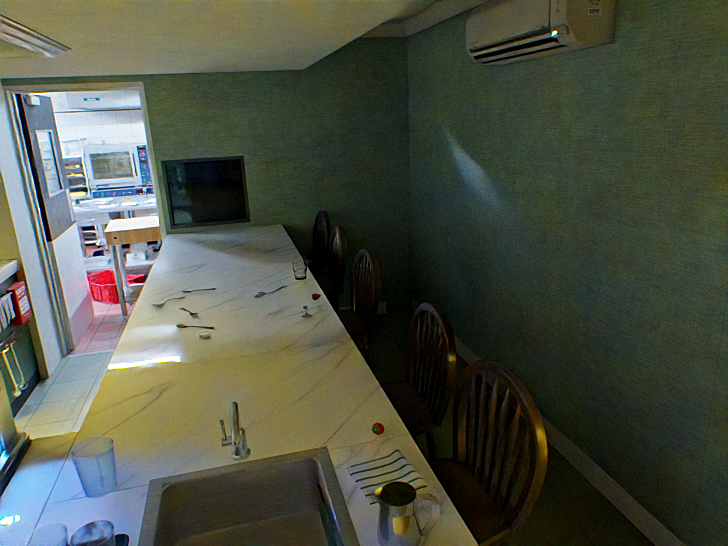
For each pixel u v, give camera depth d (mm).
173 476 1381
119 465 1440
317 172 4553
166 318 2504
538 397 3081
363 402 1694
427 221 4484
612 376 2434
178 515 1380
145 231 4955
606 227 2357
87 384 3934
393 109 4576
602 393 2517
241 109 4274
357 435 1522
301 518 1452
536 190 2855
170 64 3441
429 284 4613
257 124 4333
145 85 4060
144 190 6713
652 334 2166
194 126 4220
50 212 4337
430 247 4486
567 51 2433
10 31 1886
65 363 4302
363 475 1340
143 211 6162
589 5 2117
